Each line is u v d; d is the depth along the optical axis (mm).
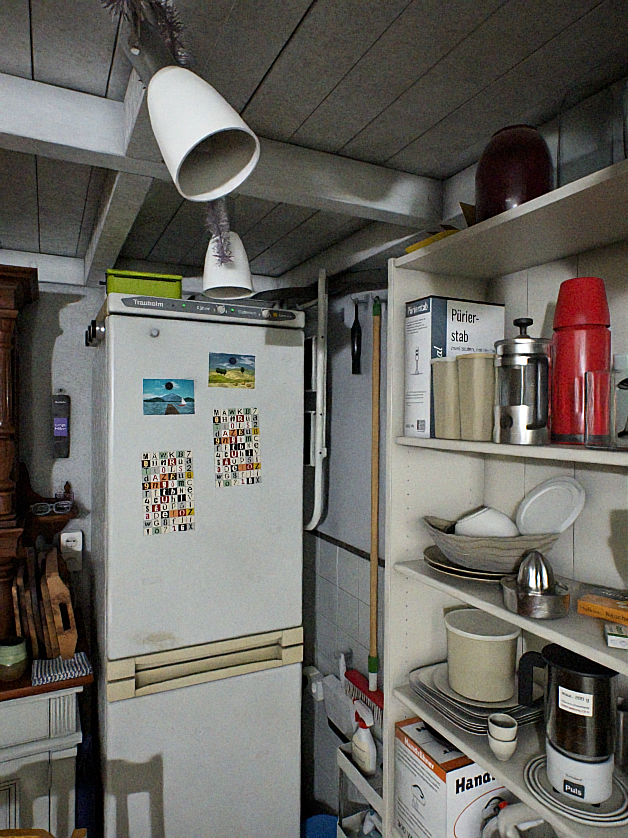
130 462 1514
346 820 1761
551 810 850
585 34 817
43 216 1607
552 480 1136
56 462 2030
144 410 1528
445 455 1282
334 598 2066
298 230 1705
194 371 1589
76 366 2055
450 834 1072
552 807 850
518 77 923
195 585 1600
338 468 2055
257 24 805
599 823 817
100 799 1673
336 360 2071
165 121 504
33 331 1989
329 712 2004
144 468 1529
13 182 1365
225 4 630
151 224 1667
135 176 1092
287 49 856
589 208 856
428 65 896
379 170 1251
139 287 1639
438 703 1104
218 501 1627
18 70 915
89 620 2089
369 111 1034
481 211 1091
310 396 2274
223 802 1648
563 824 823
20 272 1582
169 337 1555
